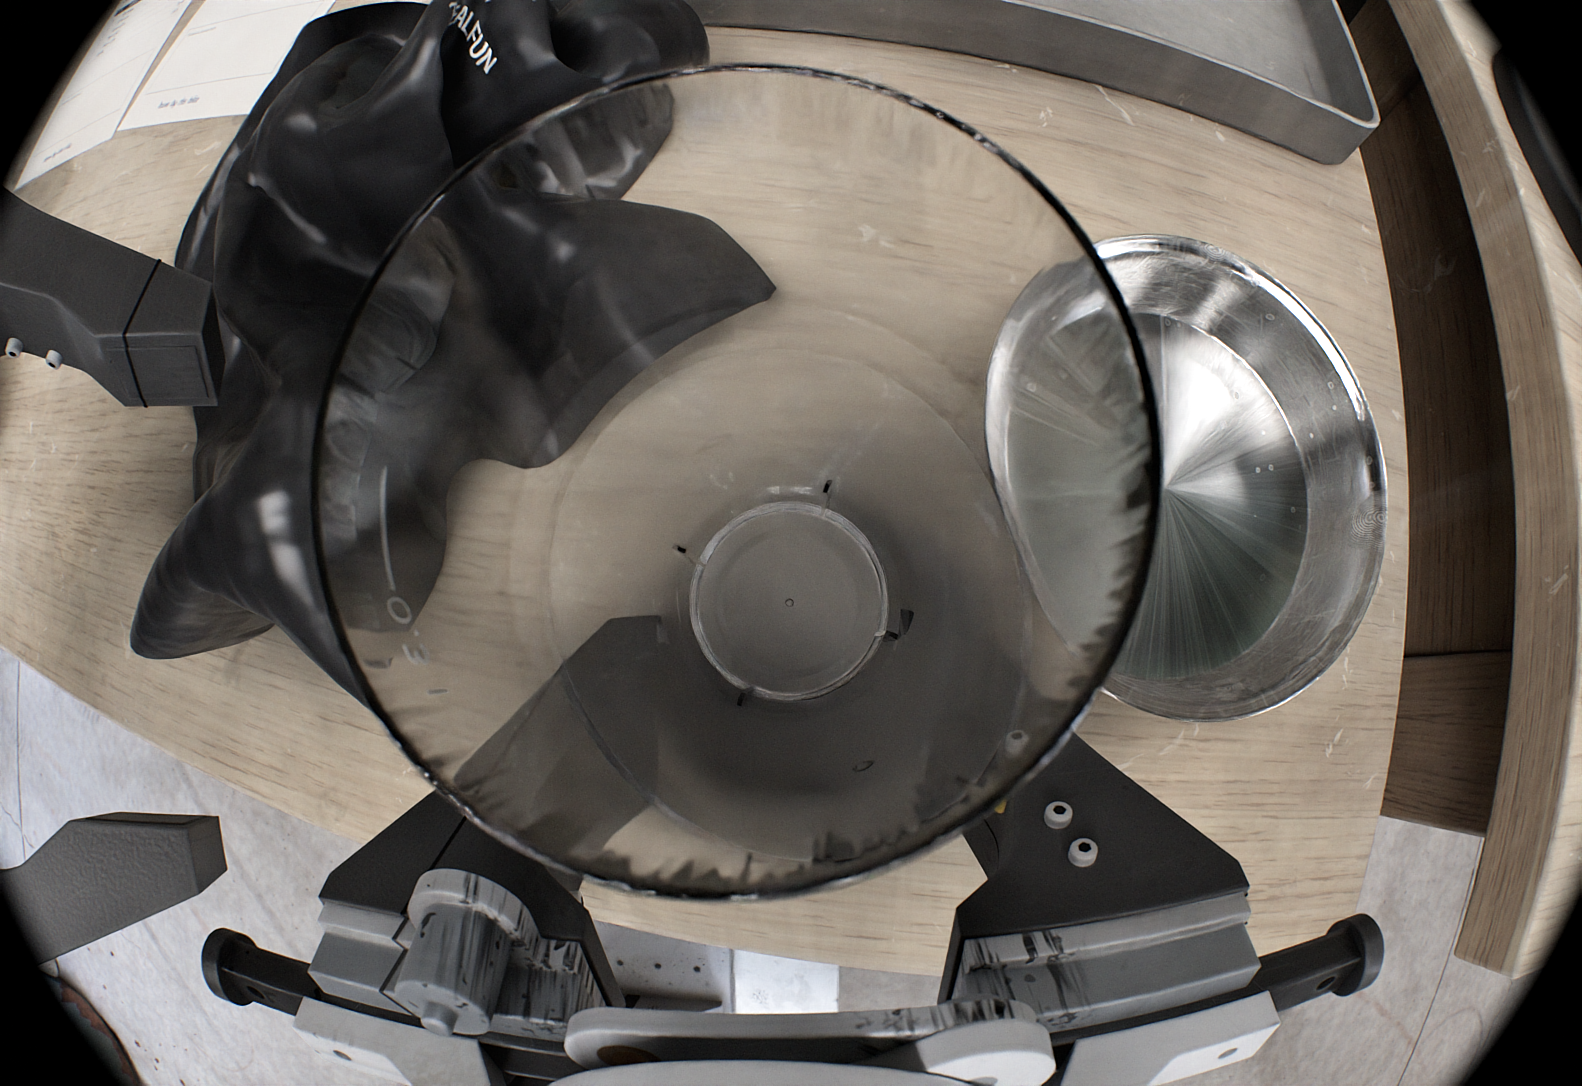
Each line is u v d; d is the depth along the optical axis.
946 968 0.096
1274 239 0.219
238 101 0.246
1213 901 0.086
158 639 0.161
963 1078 0.063
